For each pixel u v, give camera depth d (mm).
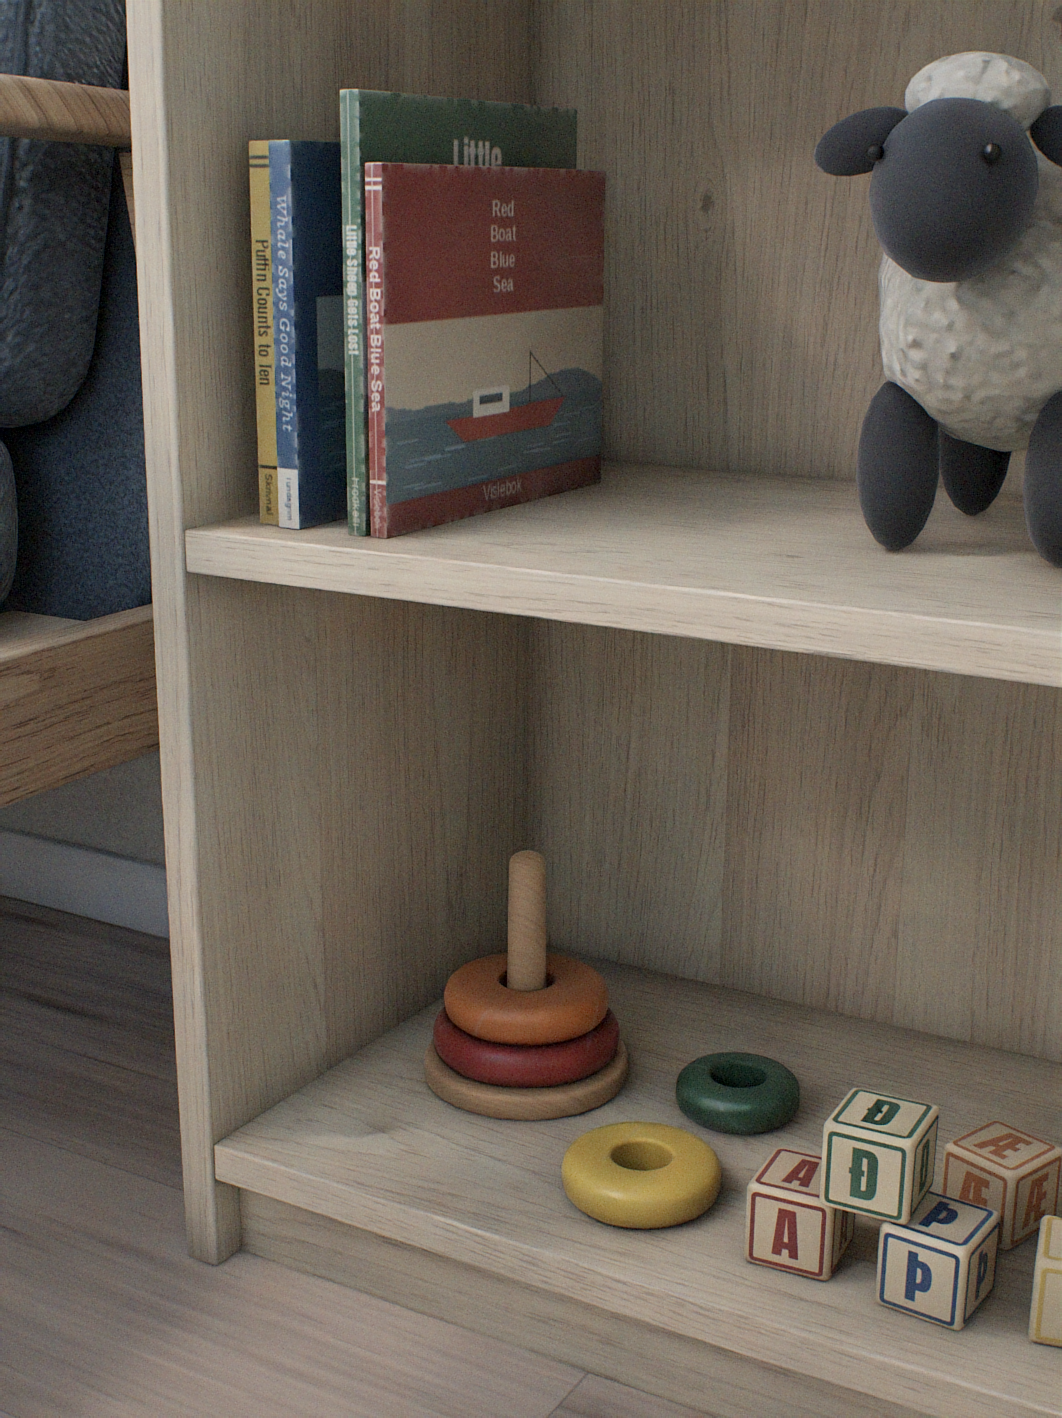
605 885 1136
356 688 972
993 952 1016
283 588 905
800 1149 916
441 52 956
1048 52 891
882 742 1021
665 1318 800
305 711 935
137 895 1358
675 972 1124
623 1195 838
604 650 1097
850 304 972
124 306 1067
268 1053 949
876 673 1013
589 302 939
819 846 1055
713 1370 815
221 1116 921
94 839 1384
